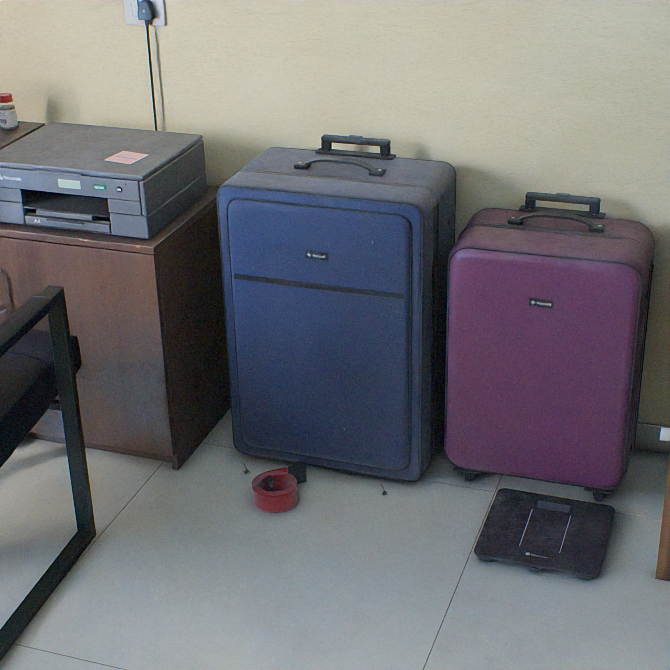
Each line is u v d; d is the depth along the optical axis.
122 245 2.864
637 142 2.843
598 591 2.667
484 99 2.918
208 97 3.154
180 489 3.056
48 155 2.949
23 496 3.044
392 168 2.905
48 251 2.944
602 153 2.881
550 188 2.959
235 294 2.948
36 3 3.200
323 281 2.853
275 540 2.858
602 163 2.891
